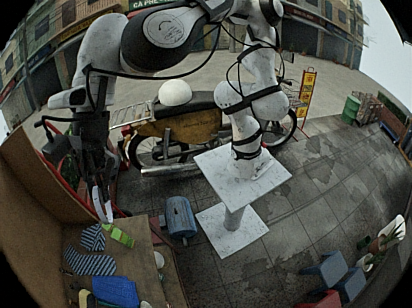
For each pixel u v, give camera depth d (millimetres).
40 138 2550
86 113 194
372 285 392
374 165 1513
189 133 1278
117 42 190
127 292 329
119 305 280
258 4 297
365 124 2309
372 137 1989
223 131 1519
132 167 1749
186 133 1270
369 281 462
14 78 2813
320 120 2327
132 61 163
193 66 4691
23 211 245
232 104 506
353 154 1717
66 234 471
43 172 306
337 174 1512
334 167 1592
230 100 500
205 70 4260
